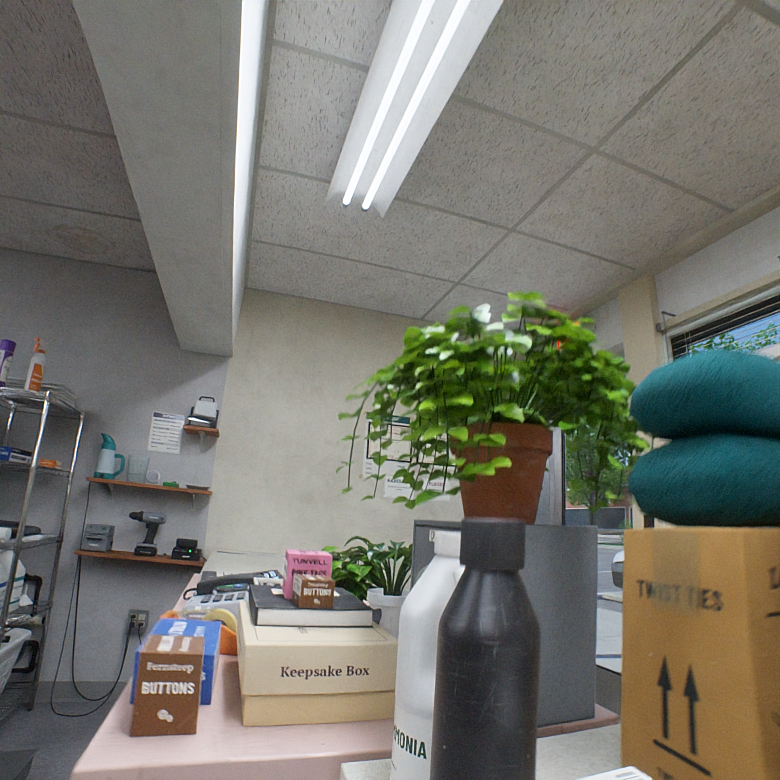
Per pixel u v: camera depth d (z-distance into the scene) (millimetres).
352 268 2700
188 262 1752
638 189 1851
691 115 1457
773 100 1369
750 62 1259
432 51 1289
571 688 567
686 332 2280
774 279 1746
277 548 2708
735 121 1458
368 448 3016
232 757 432
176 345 2782
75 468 2446
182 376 2754
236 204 1461
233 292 2052
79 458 2465
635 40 1231
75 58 1374
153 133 1102
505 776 281
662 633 360
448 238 2341
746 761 281
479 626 311
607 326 2786
